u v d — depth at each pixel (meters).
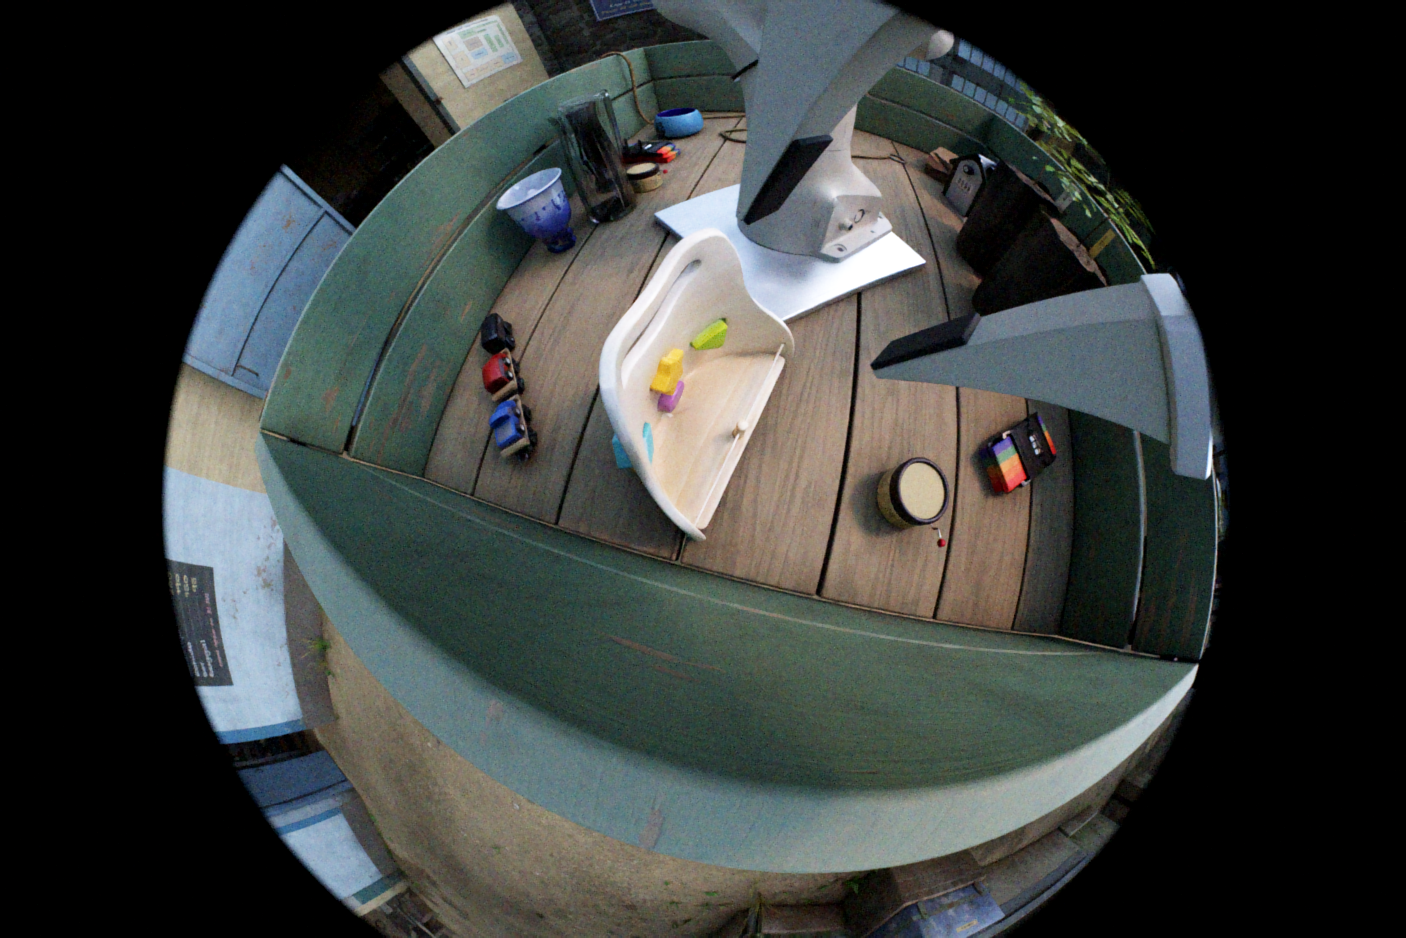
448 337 0.317
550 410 0.329
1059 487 0.240
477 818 0.810
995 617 0.239
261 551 0.624
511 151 0.230
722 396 0.286
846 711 0.056
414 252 0.205
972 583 0.250
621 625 0.085
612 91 0.279
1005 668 0.093
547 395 0.333
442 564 0.078
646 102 0.380
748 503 0.290
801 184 0.216
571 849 0.757
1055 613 0.221
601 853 0.746
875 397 0.288
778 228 0.282
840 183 0.211
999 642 0.168
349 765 0.940
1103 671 0.061
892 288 0.302
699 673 0.066
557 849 0.761
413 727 0.911
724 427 0.281
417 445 0.322
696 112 0.347
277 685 0.540
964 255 0.291
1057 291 0.134
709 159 0.380
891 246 0.296
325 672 1.019
